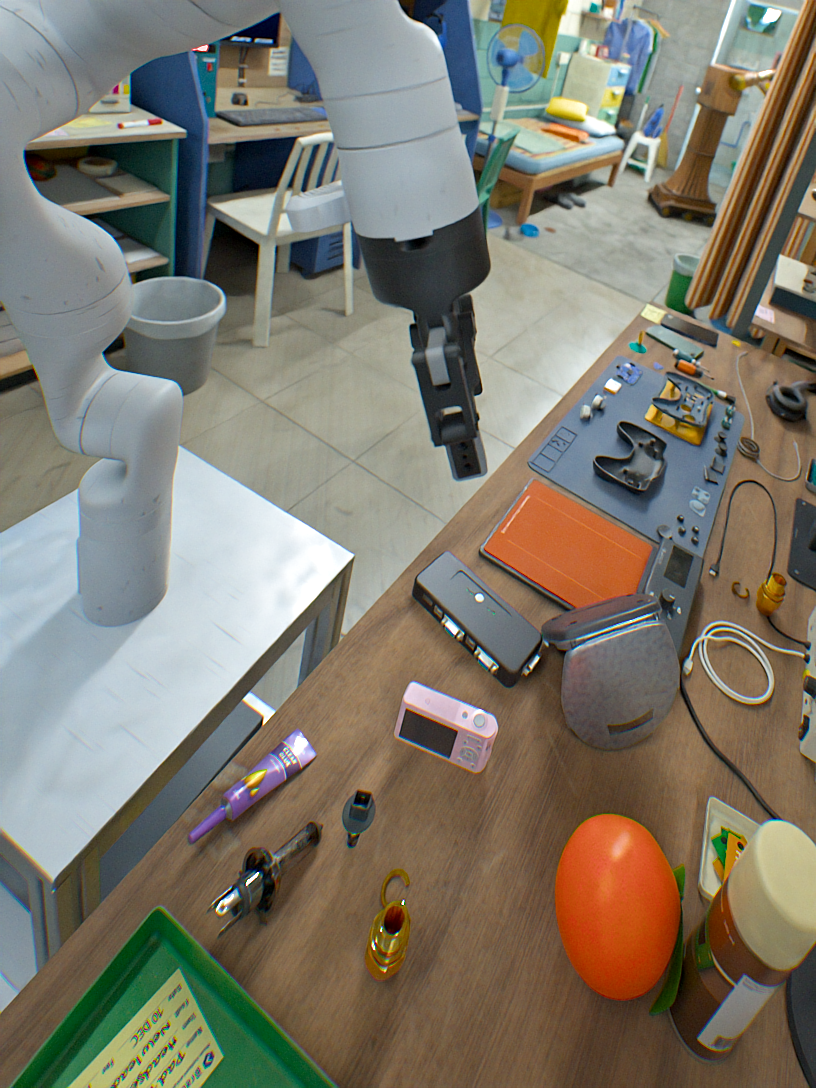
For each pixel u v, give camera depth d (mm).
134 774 618
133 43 356
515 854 525
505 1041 430
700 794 604
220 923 446
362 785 541
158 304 1963
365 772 551
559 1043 436
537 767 589
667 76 6881
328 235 2720
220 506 921
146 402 650
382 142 310
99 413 634
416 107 310
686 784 608
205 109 1946
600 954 428
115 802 596
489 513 857
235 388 2001
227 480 966
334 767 548
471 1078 412
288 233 2175
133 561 710
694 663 729
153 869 462
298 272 2787
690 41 6687
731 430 1195
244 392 1995
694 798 599
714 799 591
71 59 423
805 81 2763
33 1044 381
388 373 2281
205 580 814
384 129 308
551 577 776
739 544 926
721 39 5829
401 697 614
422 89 311
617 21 5832
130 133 1737
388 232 326
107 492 669
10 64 388
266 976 429
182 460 979
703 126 5074
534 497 893
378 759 562
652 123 6117
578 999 458
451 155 330
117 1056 383
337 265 2942
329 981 435
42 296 492
